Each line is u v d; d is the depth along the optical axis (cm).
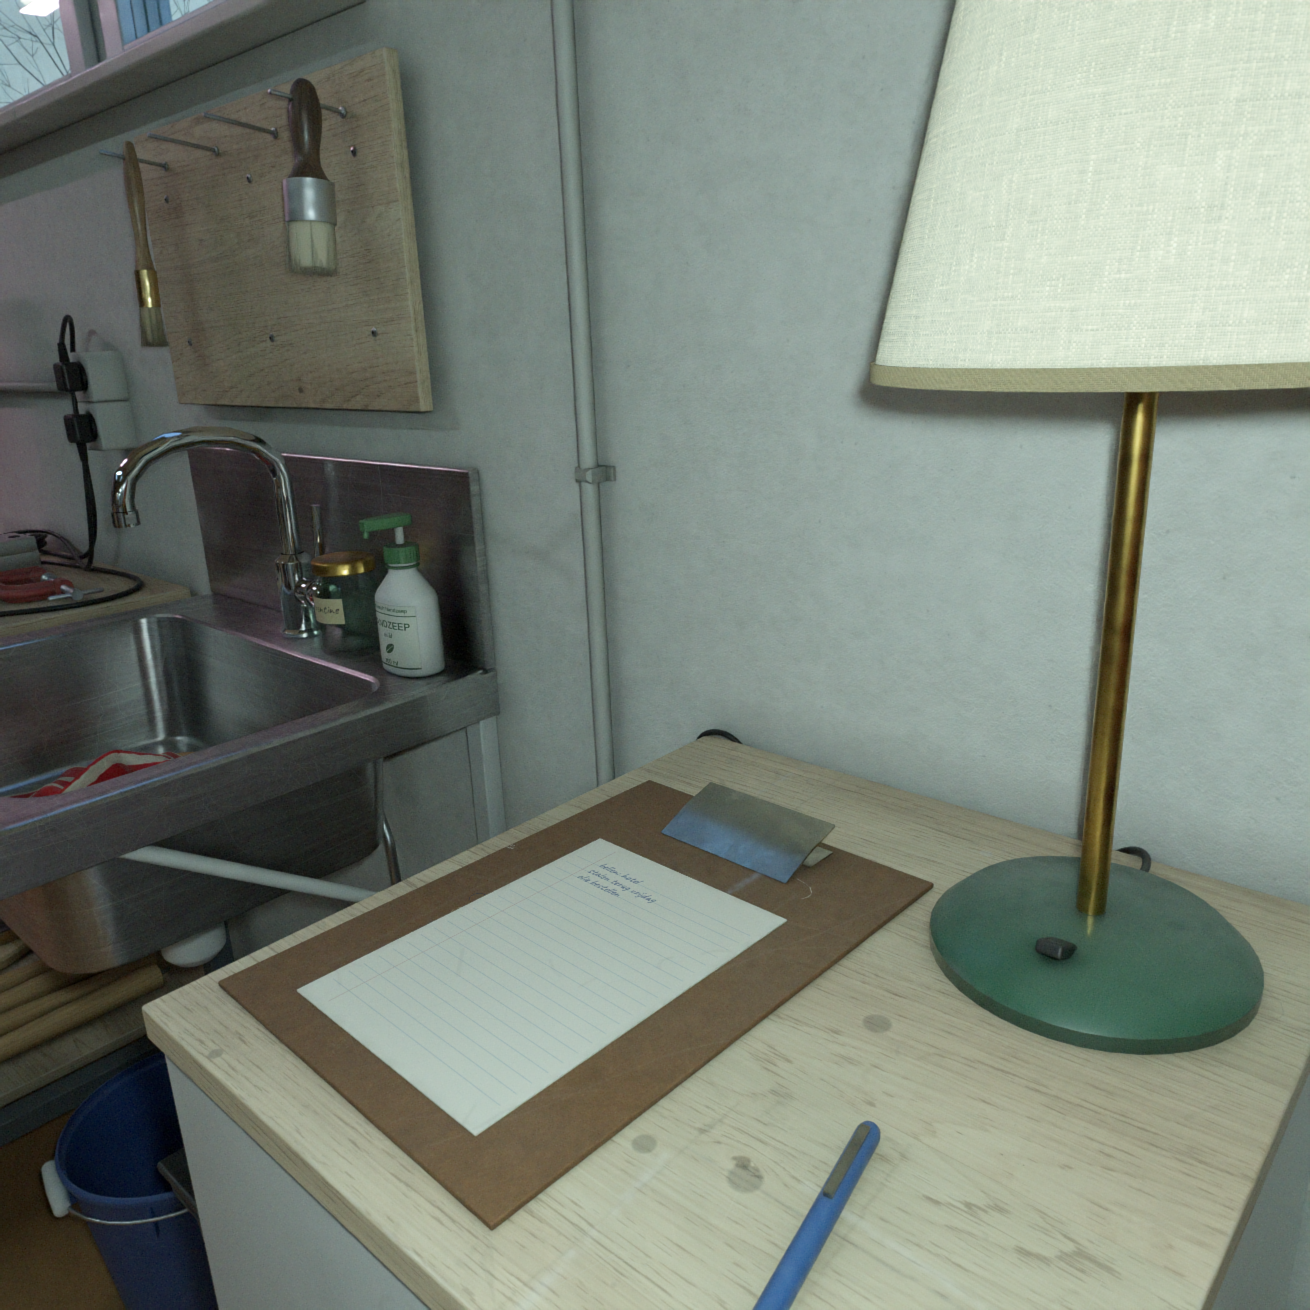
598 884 60.7
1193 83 33.3
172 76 113.8
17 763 120.3
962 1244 36.7
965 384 38.4
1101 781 49.6
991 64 37.7
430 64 87.8
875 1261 36.1
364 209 93.8
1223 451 54.8
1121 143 34.3
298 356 107.1
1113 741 48.9
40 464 173.7
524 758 103.0
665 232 75.7
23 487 182.2
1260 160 33.0
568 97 76.2
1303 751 55.8
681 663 85.3
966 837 65.4
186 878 86.6
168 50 104.1
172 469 140.4
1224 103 33.0
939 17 59.1
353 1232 40.3
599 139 77.6
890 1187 39.2
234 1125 47.9
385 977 52.7
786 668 78.1
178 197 115.5
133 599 137.7
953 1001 49.7
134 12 132.3
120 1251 119.7
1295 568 53.9
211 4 116.5
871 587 71.4
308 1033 48.8
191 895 87.4
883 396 67.2
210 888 88.6
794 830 63.3
